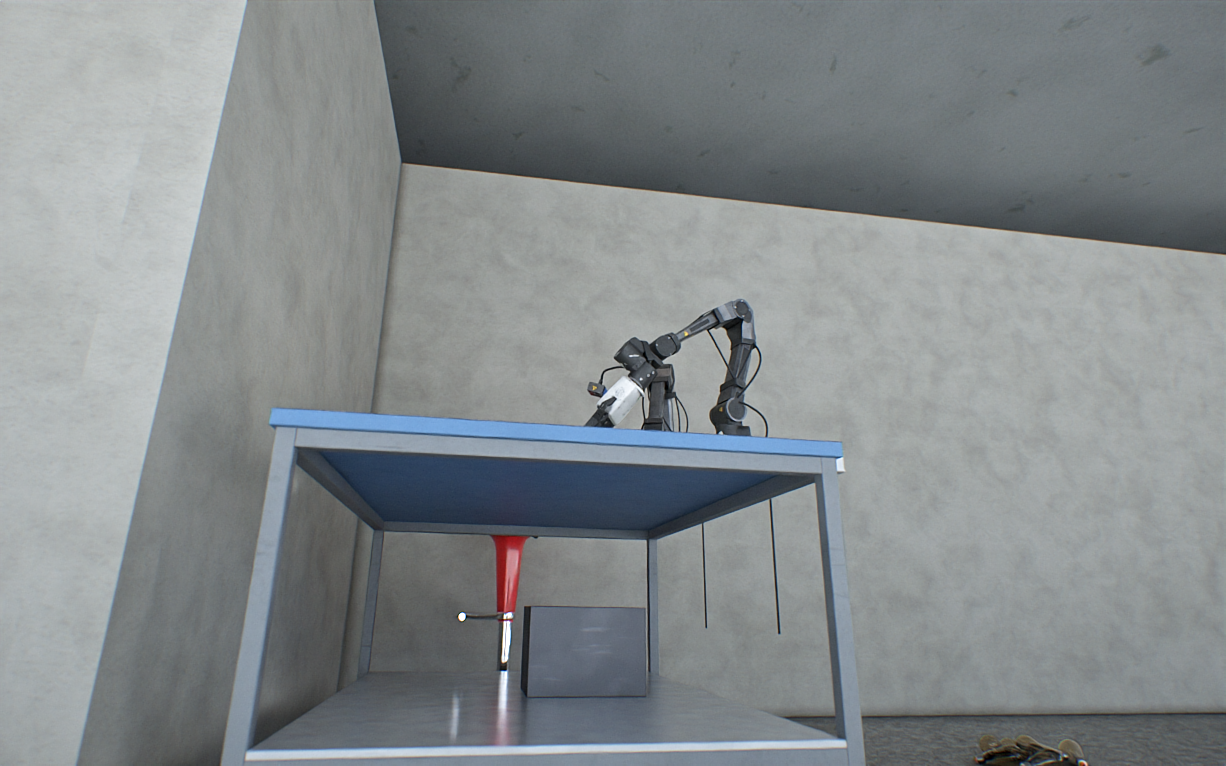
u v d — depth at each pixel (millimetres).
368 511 1995
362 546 2907
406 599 2872
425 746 1046
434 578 2915
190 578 1272
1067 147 3690
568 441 1215
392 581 2884
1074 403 3734
